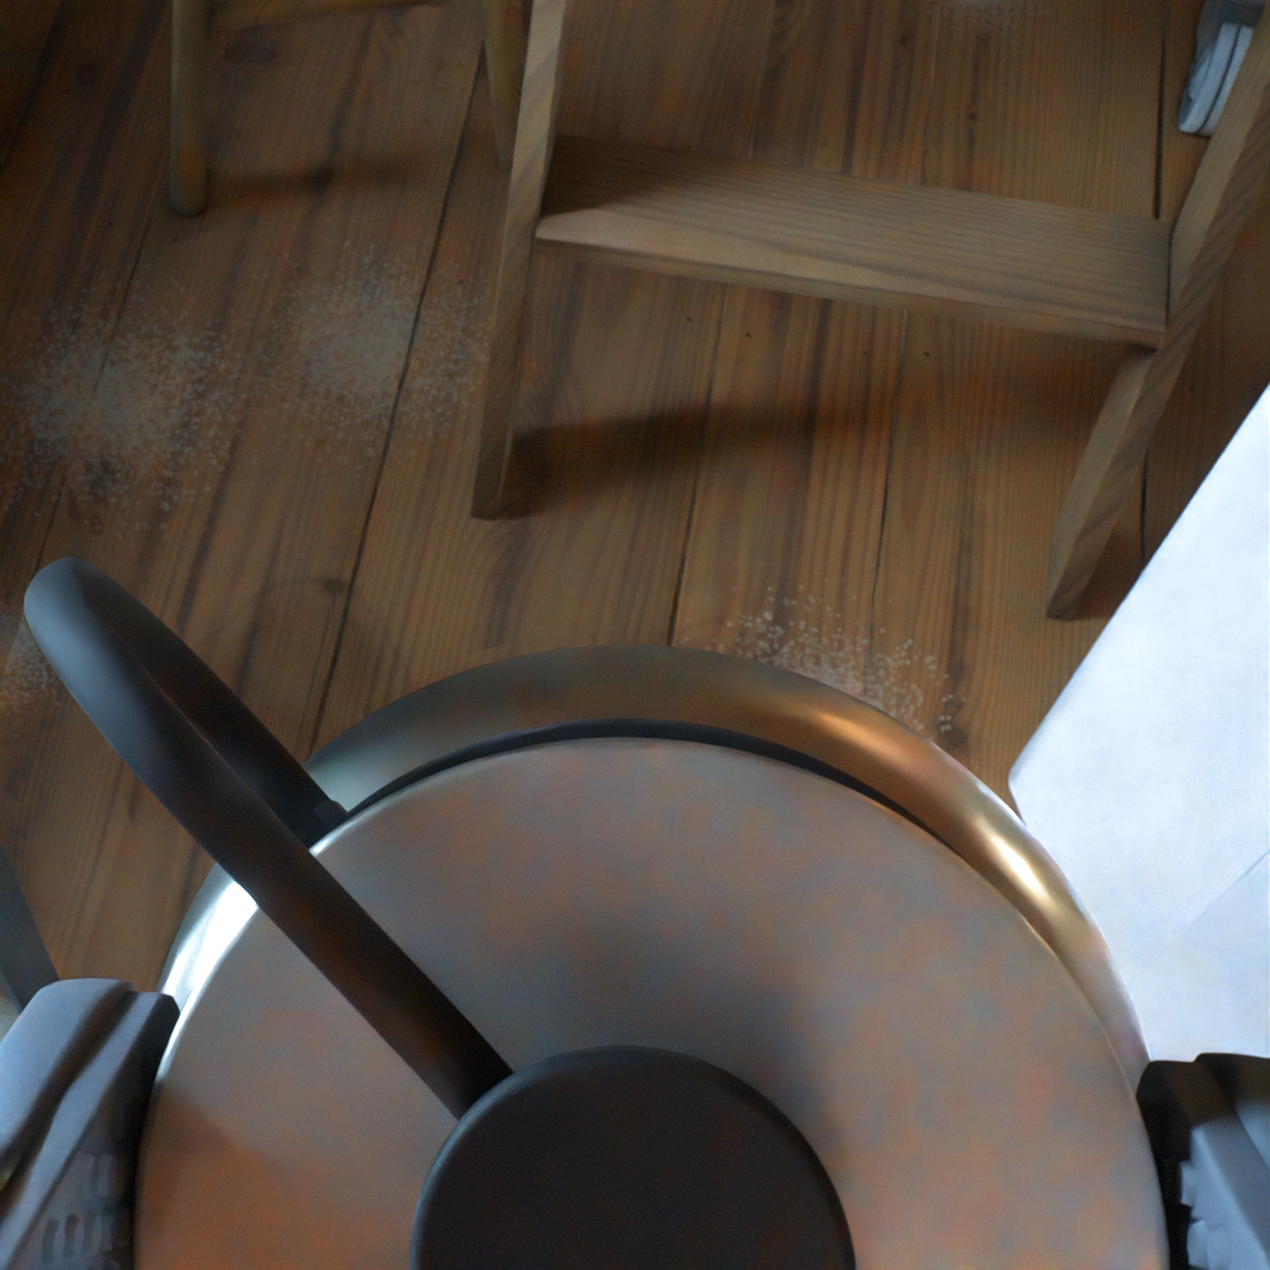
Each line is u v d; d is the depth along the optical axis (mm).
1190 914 1181
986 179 1658
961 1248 137
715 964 141
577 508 1533
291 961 146
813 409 1563
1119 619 1197
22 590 1524
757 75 1722
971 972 138
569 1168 134
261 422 1583
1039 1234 136
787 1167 132
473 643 1484
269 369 1606
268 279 1647
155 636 172
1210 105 1602
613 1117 134
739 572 1500
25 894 1410
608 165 1356
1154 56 1709
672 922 142
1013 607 1475
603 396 1578
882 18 1744
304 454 1567
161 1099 147
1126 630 1189
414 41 1759
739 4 1760
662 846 143
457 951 144
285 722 1461
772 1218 131
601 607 1492
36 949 1021
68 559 156
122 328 1632
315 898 139
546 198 1346
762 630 1476
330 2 1524
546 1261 134
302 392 1594
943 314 1306
